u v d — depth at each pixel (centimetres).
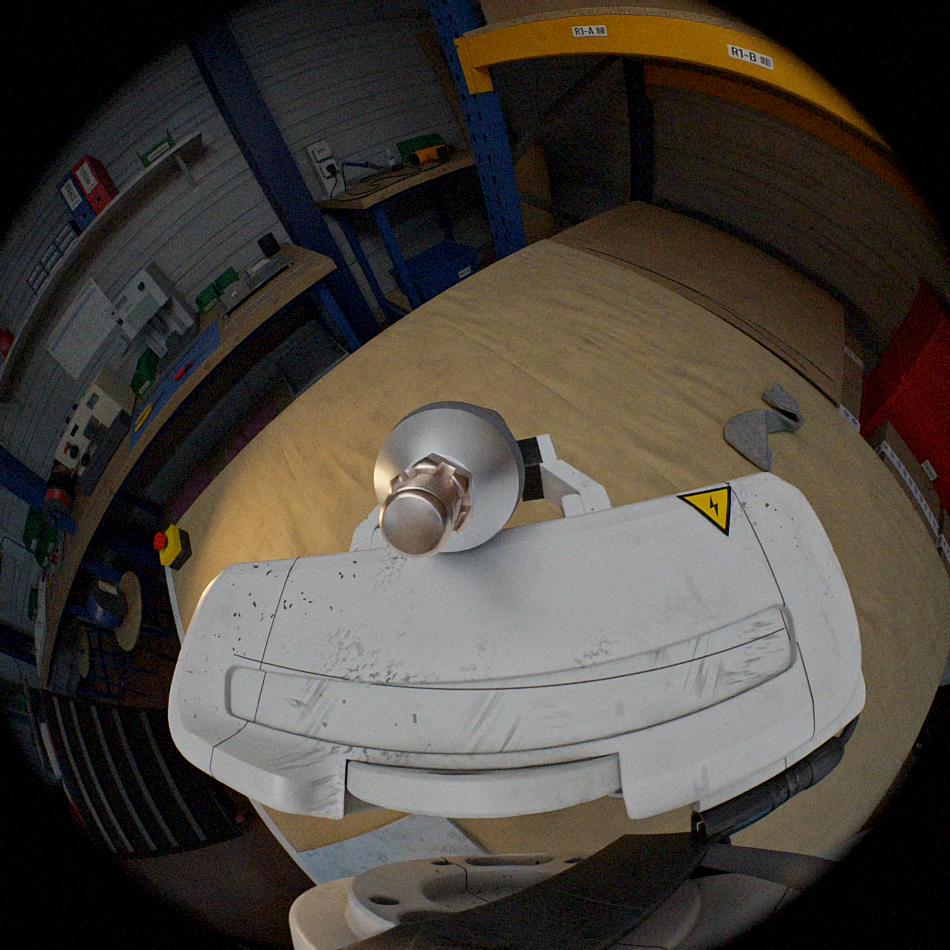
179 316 88.2
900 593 20.5
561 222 179.8
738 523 6.6
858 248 43.0
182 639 46.6
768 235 82.2
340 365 68.7
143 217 58.8
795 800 13.9
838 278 63.1
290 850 24.5
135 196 47.4
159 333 85.2
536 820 25.9
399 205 143.1
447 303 70.8
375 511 11.2
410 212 150.2
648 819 22.3
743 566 5.8
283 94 57.5
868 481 31.6
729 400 45.8
